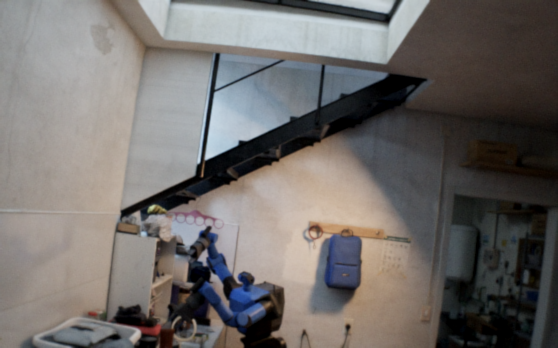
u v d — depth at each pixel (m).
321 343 3.577
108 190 2.638
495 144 3.476
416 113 3.734
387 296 3.605
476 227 6.822
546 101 2.962
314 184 3.692
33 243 1.800
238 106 3.761
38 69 1.697
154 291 3.229
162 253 3.360
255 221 3.671
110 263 2.767
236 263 3.642
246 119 3.751
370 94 2.974
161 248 3.363
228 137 3.739
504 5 1.798
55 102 1.879
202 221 3.676
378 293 3.608
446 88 3.068
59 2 1.767
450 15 1.993
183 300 3.060
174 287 3.380
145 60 2.967
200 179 2.937
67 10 1.849
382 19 2.766
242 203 3.684
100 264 2.598
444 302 6.952
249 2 2.817
